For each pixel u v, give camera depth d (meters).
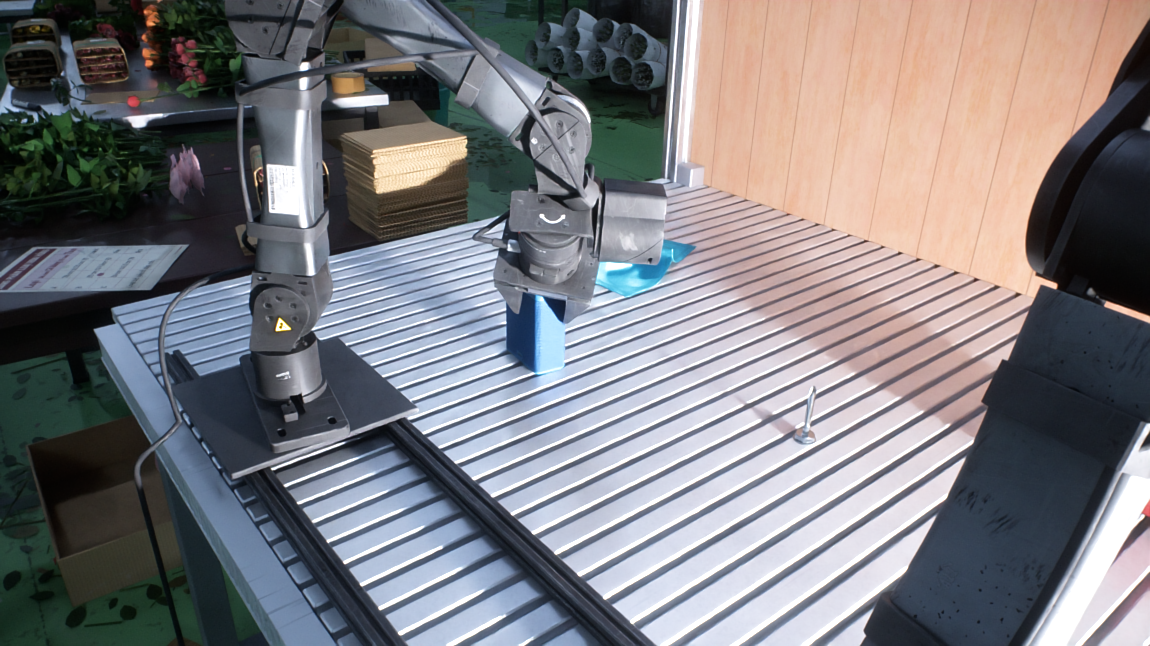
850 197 1.378
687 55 1.530
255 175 1.737
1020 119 1.133
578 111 0.708
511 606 0.653
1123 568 0.699
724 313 1.122
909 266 1.279
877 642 0.354
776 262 1.283
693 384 0.959
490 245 1.326
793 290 1.192
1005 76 1.134
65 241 1.656
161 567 0.828
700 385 0.967
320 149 0.762
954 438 0.868
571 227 0.753
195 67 2.610
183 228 1.729
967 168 1.210
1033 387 0.323
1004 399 0.331
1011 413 0.328
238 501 0.765
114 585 1.821
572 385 0.951
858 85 1.312
